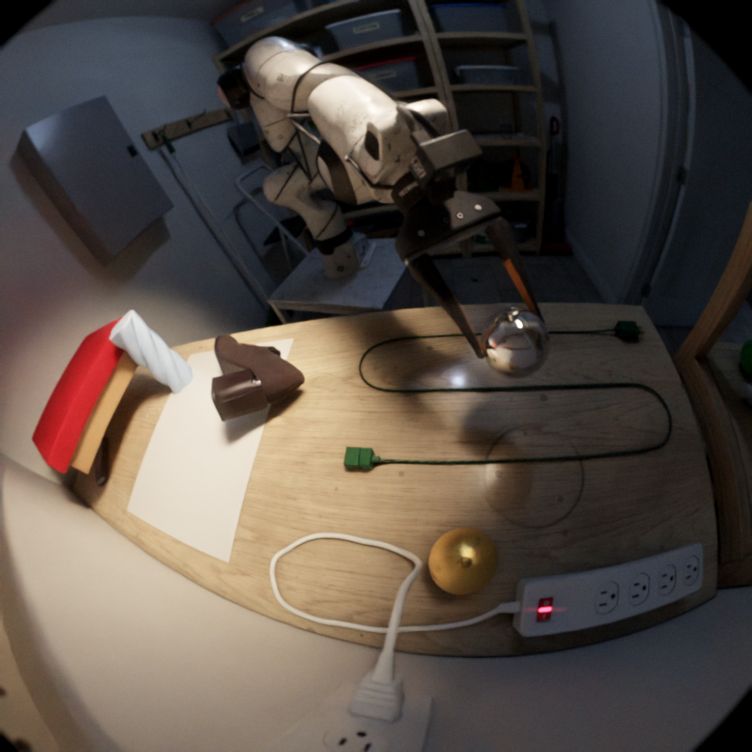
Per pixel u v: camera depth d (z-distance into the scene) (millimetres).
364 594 253
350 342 464
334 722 78
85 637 69
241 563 306
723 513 122
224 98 299
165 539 354
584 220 1333
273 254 1640
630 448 233
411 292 1857
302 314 1881
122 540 350
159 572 284
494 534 249
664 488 187
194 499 381
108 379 432
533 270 1656
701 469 166
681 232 576
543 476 263
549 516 237
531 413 307
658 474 199
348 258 804
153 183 669
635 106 345
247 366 398
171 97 628
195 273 1058
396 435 349
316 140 310
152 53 375
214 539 334
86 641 66
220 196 1131
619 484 220
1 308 306
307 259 999
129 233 636
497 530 251
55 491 385
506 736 53
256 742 52
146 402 577
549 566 208
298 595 268
